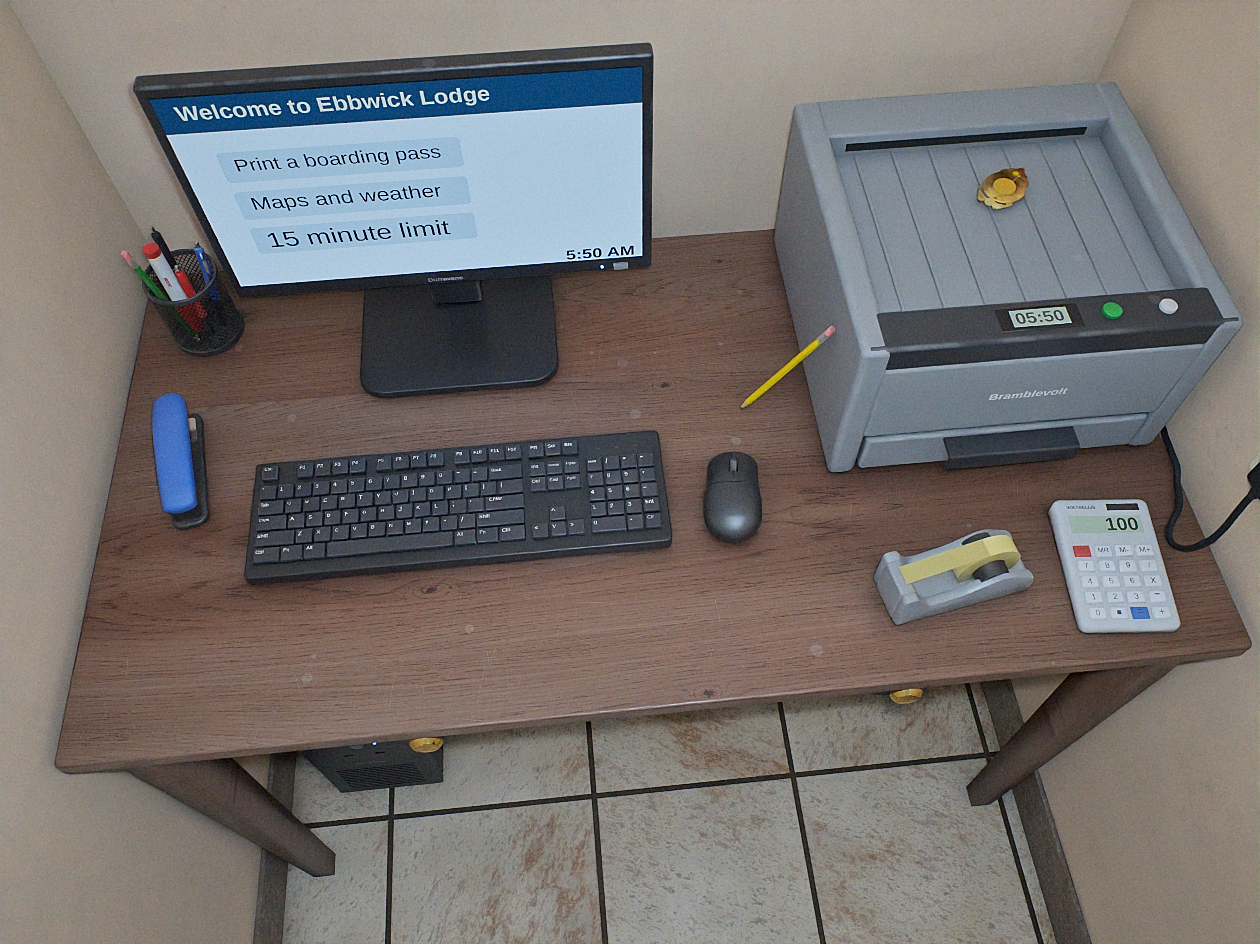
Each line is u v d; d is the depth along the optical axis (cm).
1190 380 102.8
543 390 117.7
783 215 122.2
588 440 111.8
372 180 99.6
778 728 173.9
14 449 95.9
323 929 157.3
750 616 102.8
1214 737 111.8
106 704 98.0
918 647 101.0
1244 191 99.0
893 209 107.4
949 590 100.7
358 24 107.8
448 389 116.5
